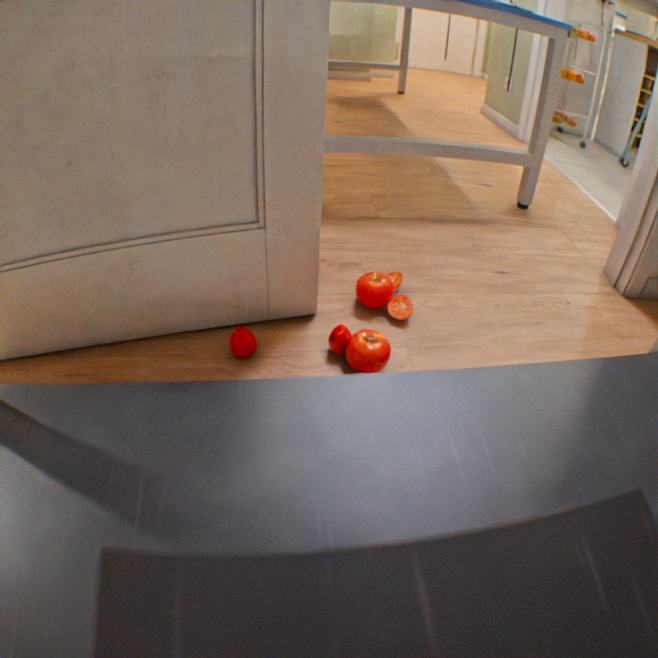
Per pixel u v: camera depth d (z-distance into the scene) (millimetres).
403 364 950
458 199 1566
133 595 203
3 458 472
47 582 368
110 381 884
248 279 939
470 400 579
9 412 527
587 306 1132
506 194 1647
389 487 485
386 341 902
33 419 523
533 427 545
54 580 371
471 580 216
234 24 599
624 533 227
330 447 523
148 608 199
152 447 510
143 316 932
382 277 1048
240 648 188
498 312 1091
